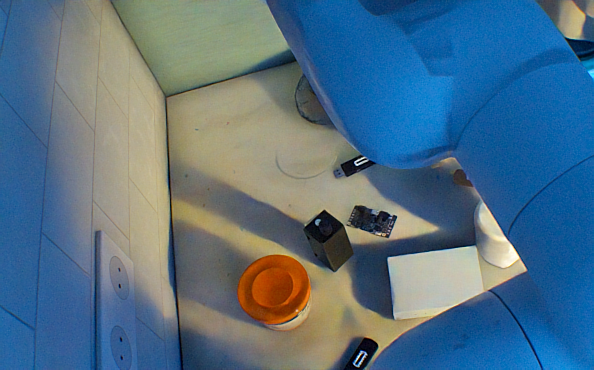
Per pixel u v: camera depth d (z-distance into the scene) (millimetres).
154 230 922
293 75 1112
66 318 601
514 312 325
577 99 277
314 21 333
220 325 893
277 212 971
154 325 823
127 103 945
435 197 925
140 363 744
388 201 939
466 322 331
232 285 923
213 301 916
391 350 343
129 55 1009
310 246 928
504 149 285
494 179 291
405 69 303
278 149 1034
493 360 313
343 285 885
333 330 853
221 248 960
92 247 703
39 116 653
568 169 263
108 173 805
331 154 1005
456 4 314
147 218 906
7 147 573
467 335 325
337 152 1005
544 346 312
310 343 851
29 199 591
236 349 869
